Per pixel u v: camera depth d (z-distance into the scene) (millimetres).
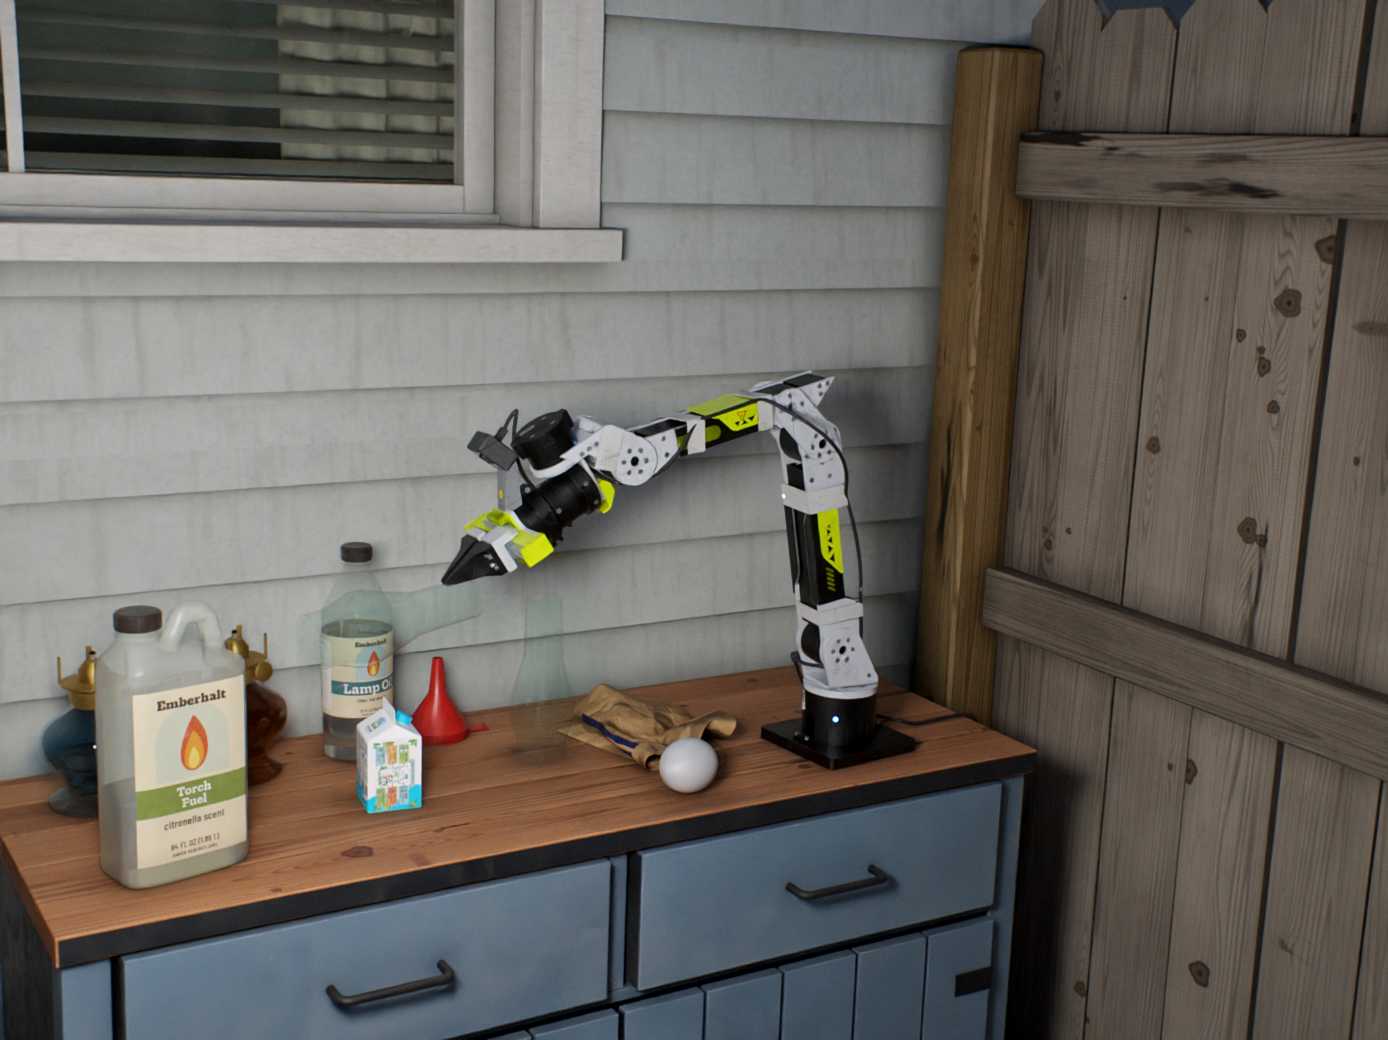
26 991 1873
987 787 2199
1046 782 2589
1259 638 2222
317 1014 1781
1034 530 2565
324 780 2042
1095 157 2346
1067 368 2479
